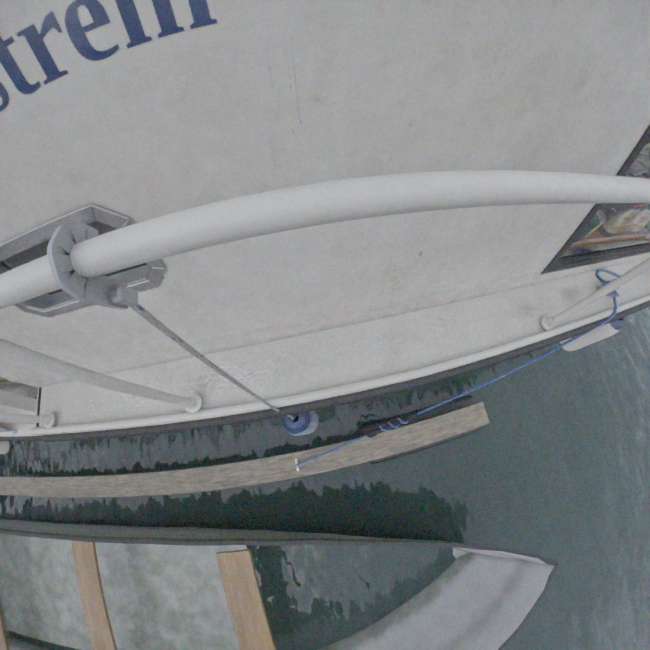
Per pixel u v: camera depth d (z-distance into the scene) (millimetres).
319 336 808
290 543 1245
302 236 465
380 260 568
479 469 1975
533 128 345
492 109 315
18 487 1428
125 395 720
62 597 1313
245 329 678
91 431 695
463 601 1345
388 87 278
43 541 1505
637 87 268
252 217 146
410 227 502
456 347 795
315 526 1814
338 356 785
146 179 302
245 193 367
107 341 573
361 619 1502
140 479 1588
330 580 1639
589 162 414
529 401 2192
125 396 719
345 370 769
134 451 1976
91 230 155
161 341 633
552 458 1976
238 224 147
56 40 137
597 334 1266
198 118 261
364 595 1588
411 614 1439
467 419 1807
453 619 1262
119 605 1383
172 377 749
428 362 778
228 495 1887
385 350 793
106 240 137
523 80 276
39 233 292
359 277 603
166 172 304
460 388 2252
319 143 328
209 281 502
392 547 1746
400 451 1728
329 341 802
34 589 1282
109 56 172
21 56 131
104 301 164
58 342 521
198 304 551
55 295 437
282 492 1915
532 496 1855
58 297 433
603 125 339
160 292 489
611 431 2034
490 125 338
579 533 1676
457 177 154
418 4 196
